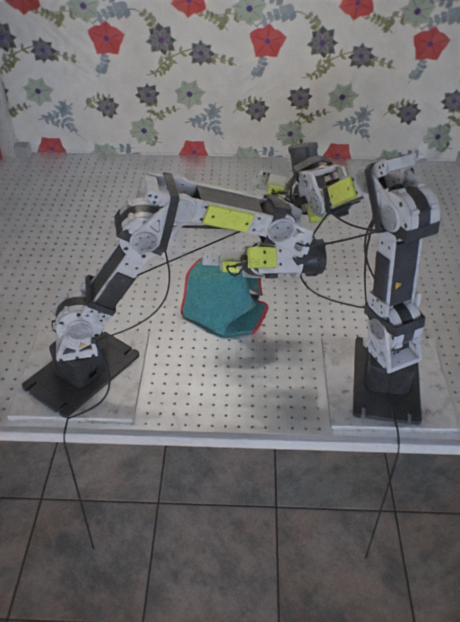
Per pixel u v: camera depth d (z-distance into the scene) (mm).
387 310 1145
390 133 1910
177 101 1865
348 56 1762
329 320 1431
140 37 1746
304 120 1891
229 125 1910
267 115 1885
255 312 1446
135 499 1891
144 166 1929
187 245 1636
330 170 1282
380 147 1942
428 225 1040
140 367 1308
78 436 1245
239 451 2018
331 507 1875
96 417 1213
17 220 1720
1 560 1750
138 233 1058
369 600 1675
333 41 1736
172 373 1311
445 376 1309
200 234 1672
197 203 1051
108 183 1856
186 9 1693
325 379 1298
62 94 1863
